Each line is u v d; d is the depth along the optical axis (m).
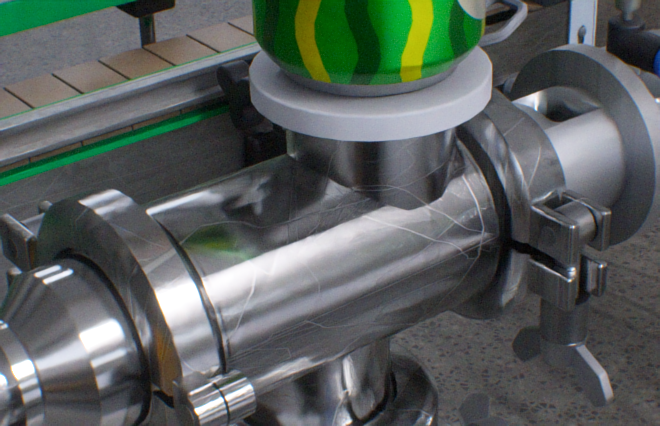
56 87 1.083
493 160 0.463
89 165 1.010
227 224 0.422
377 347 0.461
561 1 1.282
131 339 0.403
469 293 0.472
